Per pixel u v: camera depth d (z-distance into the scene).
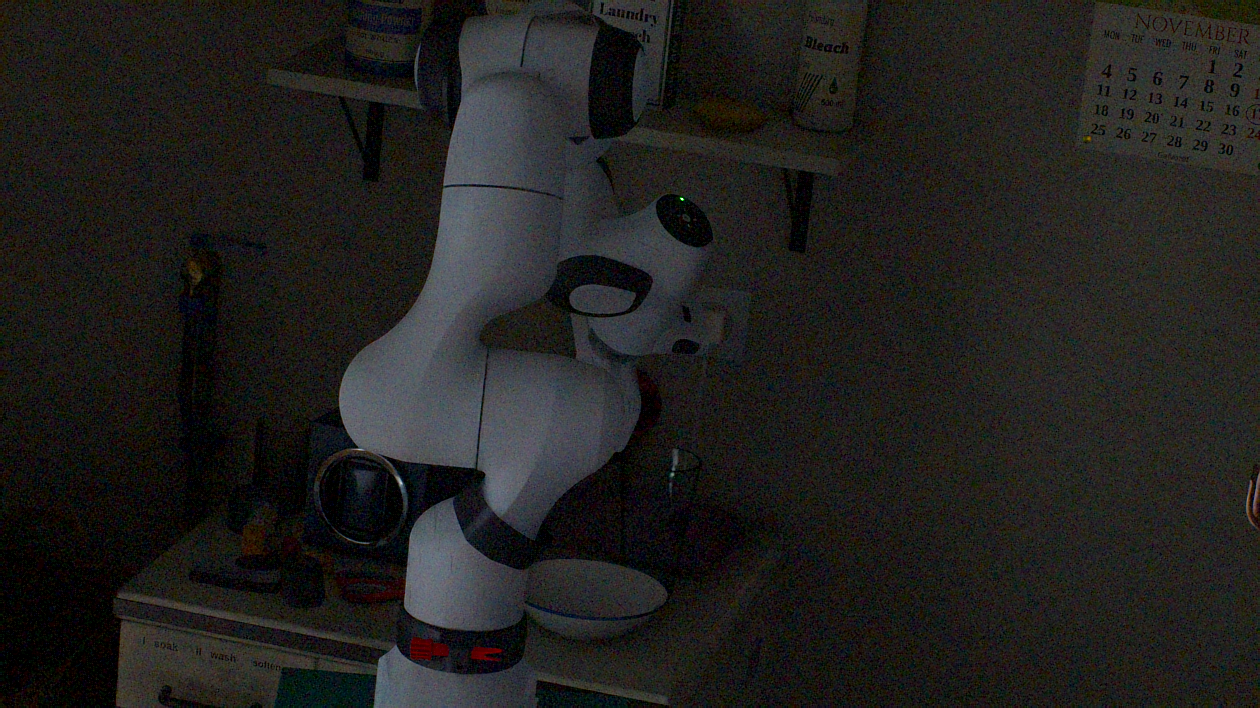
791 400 4.040
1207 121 3.831
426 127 4.064
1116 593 4.003
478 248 3.076
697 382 4.063
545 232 3.096
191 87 4.125
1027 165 3.898
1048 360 3.951
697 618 3.696
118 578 4.207
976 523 4.023
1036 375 3.959
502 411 3.065
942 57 3.890
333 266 4.140
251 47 4.093
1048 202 3.903
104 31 4.134
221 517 3.841
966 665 4.072
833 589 4.088
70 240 4.217
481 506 3.098
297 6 4.065
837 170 3.747
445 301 3.077
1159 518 3.967
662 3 3.839
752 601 3.869
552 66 3.166
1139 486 3.963
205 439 4.197
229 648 3.589
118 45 4.134
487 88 3.102
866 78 3.918
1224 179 3.846
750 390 4.049
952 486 4.018
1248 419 3.911
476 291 3.071
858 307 3.990
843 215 3.966
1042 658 4.046
